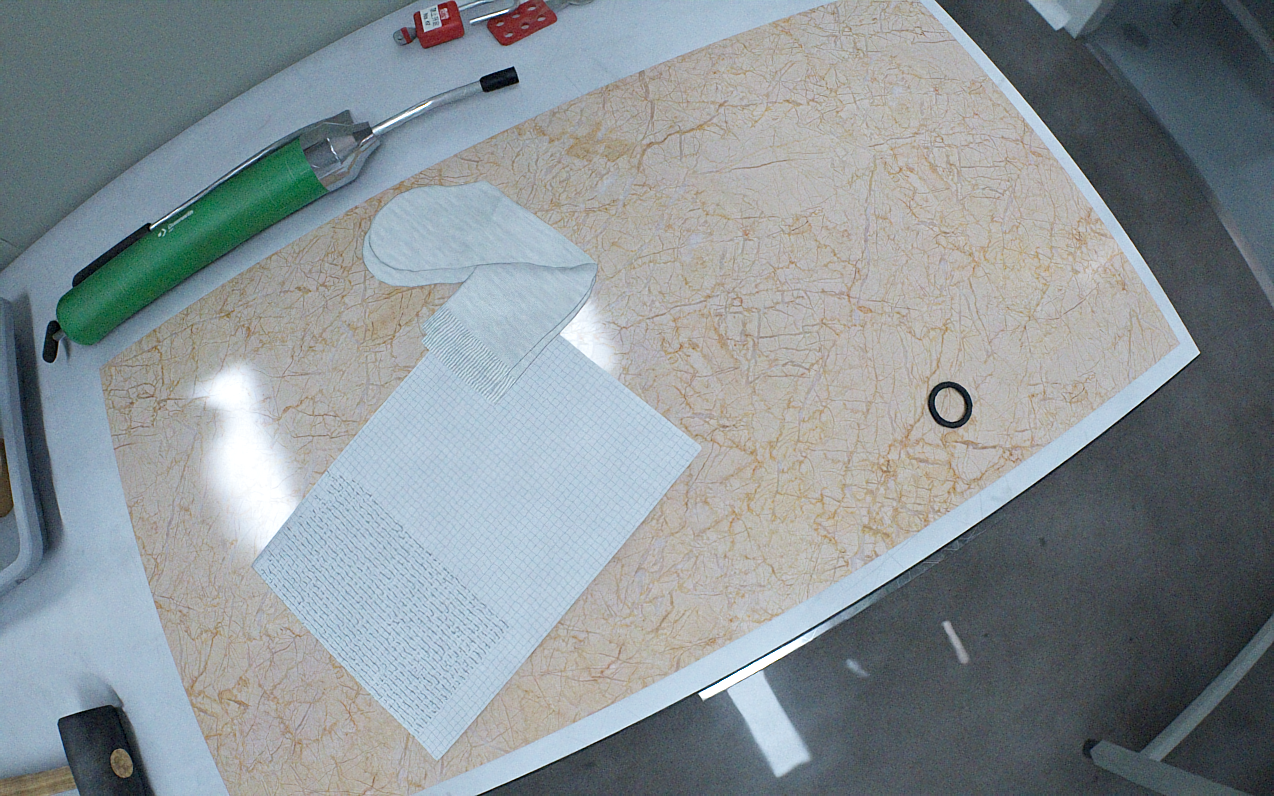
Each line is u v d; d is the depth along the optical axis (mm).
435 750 387
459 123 507
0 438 437
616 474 431
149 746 389
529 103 509
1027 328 448
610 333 456
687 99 504
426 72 523
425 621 411
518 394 447
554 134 499
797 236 470
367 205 490
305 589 417
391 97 518
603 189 485
